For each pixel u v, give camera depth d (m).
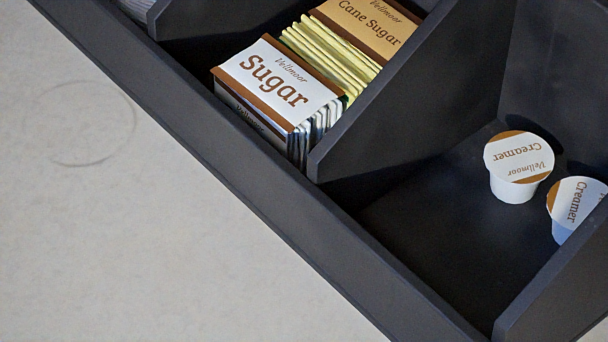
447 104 0.779
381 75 0.722
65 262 0.774
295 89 0.780
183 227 0.790
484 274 0.764
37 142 0.826
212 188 0.807
